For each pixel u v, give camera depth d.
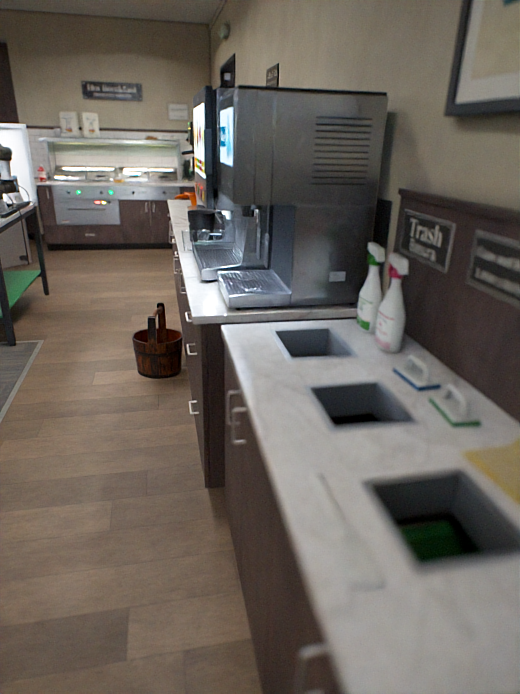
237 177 1.551
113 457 2.332
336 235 1.694
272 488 0.981
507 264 1.089
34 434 2.492
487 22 1.113
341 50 2.036
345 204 1.657
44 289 4.580
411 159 1.531
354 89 1.928
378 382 1.253
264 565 1.122
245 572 1.445
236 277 2.012
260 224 1.864
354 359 1.385
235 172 1.544
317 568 0.708
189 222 2.784
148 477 2.203
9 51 5.874
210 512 2.009
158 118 6.481
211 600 1.629
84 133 6.144
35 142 6.307
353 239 1.713
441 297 1.360
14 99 6.305
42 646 1.468
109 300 4.513
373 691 0.552
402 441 1.013
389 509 0.917
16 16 5.754
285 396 1.176
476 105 1.150
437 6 1.348
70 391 2.914
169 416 2.685
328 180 1.613
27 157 4.142
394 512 0.923
